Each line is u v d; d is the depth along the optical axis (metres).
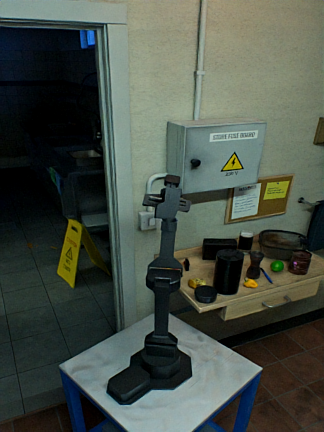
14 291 2.829
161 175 1.419
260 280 1.527
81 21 1.053
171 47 1.207
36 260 3.269
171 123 1.310
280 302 1.546
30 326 2.459
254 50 1.330
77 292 2.825
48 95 4.947
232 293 1.419
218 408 1.116
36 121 4.887
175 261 1.089
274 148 1.607
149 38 1.165
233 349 2.280
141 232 1.553
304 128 1.617
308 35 1.387
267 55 1.361
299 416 1.855
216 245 1.571
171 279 1.051
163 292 1.058
